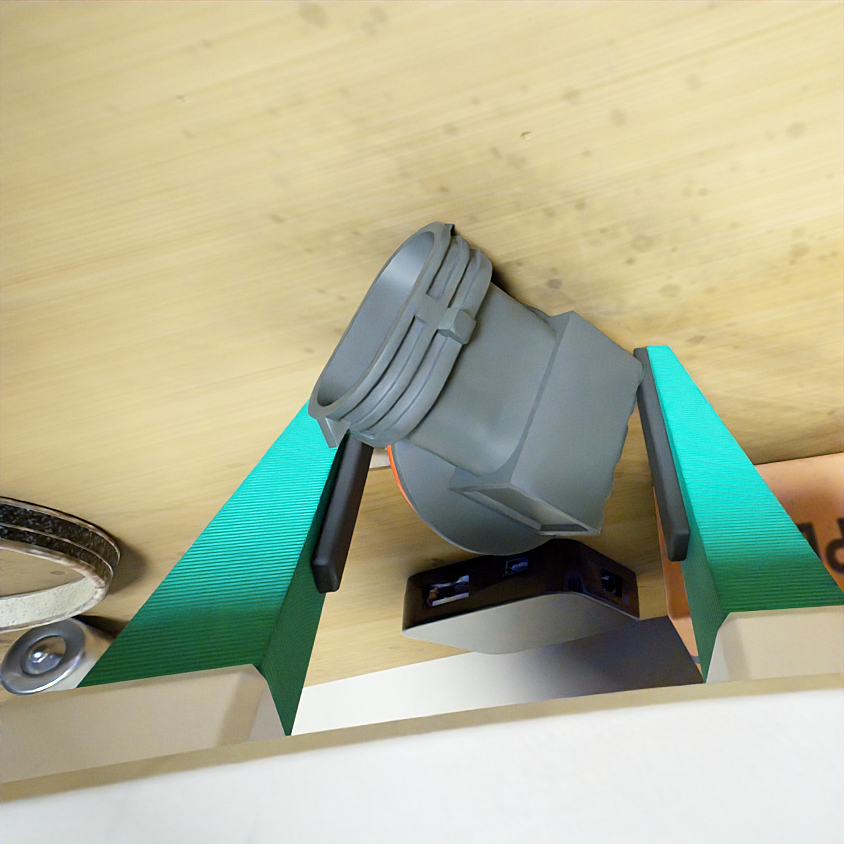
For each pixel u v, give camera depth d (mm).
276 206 77
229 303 90
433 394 68
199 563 66
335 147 72
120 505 134
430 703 303
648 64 67
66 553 132
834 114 74
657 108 71
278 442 80
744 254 92
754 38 66
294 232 81
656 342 107
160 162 72
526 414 78
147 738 52
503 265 89
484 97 68
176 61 63
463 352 74
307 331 96
